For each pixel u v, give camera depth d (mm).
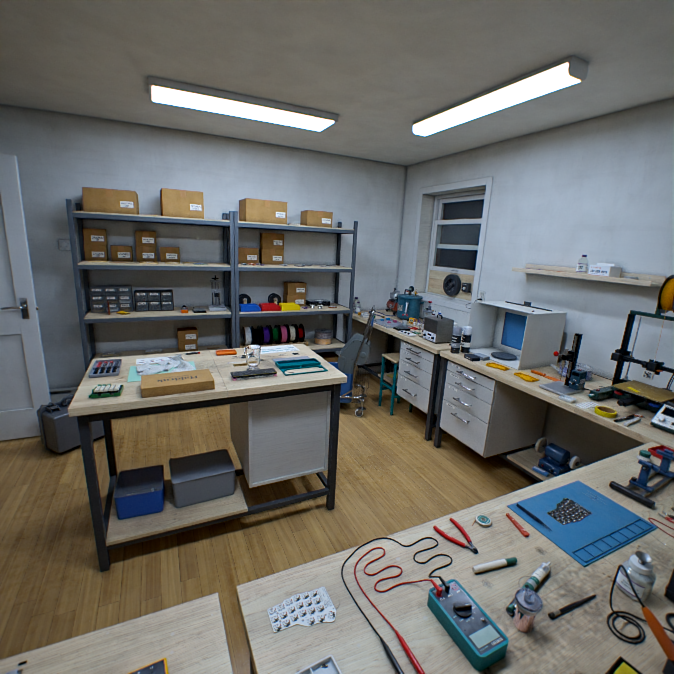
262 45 1735
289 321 4073
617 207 2312
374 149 3567
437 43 1640
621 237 2304
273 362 2195
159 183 3236
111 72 2086
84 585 1658
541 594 843
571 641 738
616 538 1019
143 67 2012
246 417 1956
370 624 756
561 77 1719
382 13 1444
